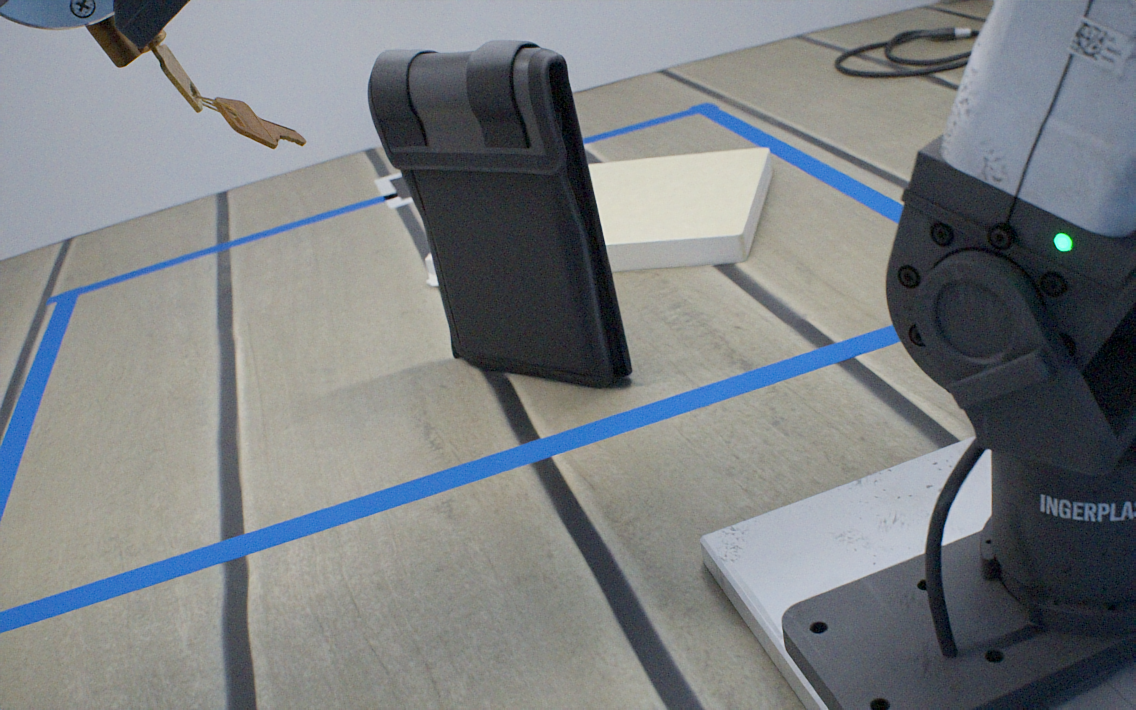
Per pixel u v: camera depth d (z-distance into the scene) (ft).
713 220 2.310
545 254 1.807
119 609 1.601
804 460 1.610
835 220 2.363
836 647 1.157
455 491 1.715
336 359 2.225
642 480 1.645
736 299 2.116
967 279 0.971
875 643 1.150
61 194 3.383
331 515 1.720
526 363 1.968
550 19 3.629
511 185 1.777
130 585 1.651
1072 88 0.870
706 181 2.507
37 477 2.027
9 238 3.384
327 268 2.701
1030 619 1.125
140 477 1.949
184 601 1.590
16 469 2.072
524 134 1.677
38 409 2.306
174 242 3.160
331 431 1.963
